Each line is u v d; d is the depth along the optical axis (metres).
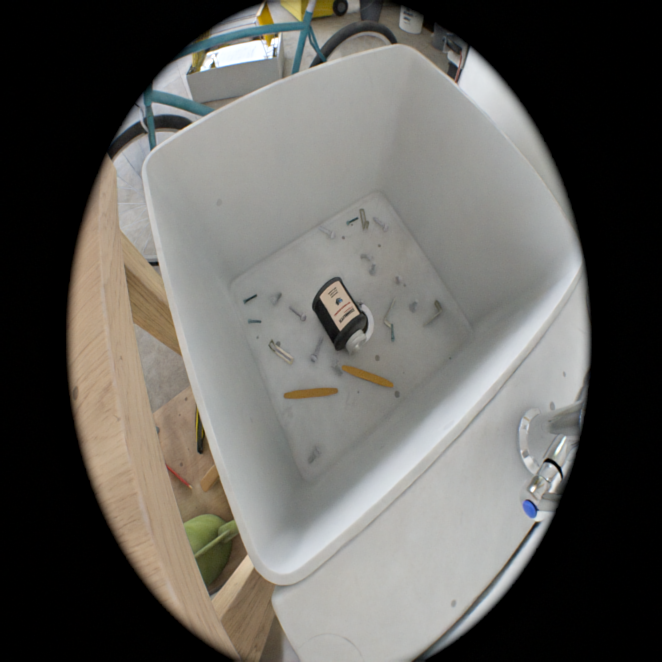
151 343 1.131
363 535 0.188
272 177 0.475
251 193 0.472
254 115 0.373
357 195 0.660
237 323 0.534
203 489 0.707
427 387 0.497
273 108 0.383
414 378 0.542
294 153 0.467
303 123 0.433
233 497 0.195
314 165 0.514
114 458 0.162
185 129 0.327
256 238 0.558
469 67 0.449
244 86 1.652
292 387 0.532
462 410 0.231
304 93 0.394
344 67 0.396
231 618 0.232
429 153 0.492
